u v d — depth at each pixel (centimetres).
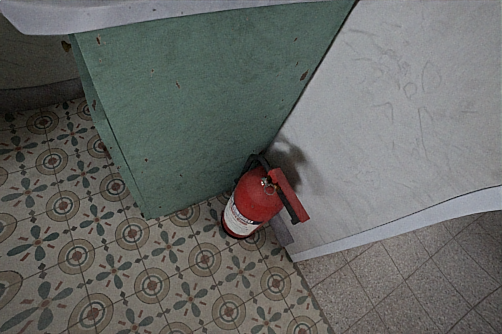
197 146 58.0
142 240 94.0
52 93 104.9
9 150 97.5
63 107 110.7
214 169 76.3
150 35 28.7
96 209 95.2
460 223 130.1
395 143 45.4
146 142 47.0
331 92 54.6
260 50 40.1
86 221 92.4
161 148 51.4
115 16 23.9
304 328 92.0
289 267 101.3
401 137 44.0
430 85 36.6
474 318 108.6
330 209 68.9
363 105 48.7
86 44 25.7
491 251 126.0
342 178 60.7
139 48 29.5
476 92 32.2
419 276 111.2
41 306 78.9
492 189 34.4
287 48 42.9
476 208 36.7
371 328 96.7
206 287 91.6
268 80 48.5
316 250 82.9
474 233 129.0
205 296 90.2
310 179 72.2
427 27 34.3
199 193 90.2
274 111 61.4
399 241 117.3
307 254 89.3
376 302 101.9
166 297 87.3
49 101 107.4
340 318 96.2
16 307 78.4
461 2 31.2
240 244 101.2
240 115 55.0
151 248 93.5
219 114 50.6
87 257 87.0
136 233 94.7
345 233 66.7
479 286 115.7
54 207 91.8
